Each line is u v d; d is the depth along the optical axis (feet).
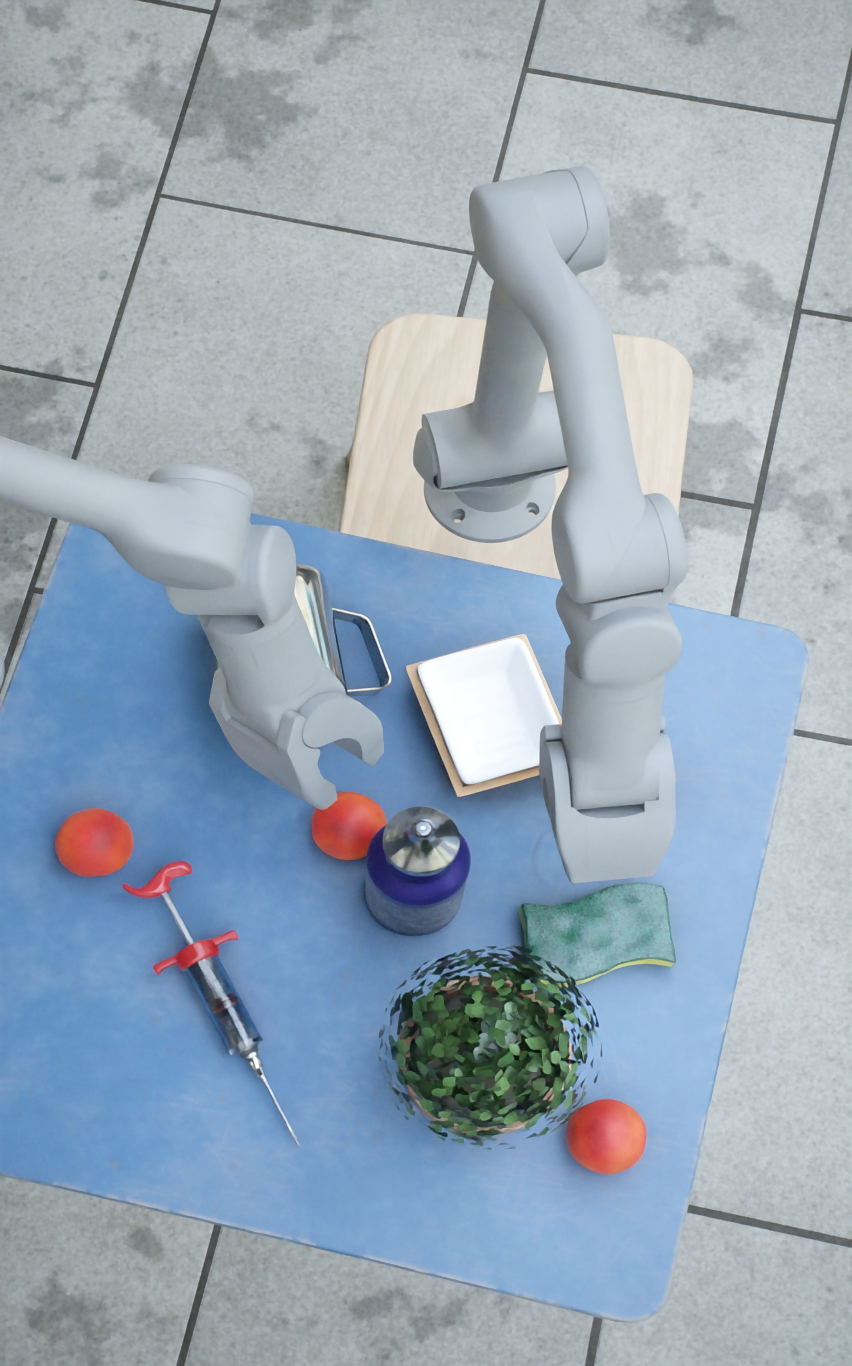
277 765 4.908
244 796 5.438
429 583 5.657
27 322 8.635
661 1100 5.193
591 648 4.367
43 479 4.102
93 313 8.657
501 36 9.164
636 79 9.104
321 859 5.384
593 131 9.012
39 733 5.485
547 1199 5.105
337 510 8.377
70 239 8.773
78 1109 5.154
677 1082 5.209
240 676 4.693
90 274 8.719
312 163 8.928
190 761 5.468
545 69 9.112
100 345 8.607
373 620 5.616
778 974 7.765
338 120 9.003
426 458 5.376
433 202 8.876
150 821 5.409
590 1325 7.329
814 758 8.059
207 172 8.900
